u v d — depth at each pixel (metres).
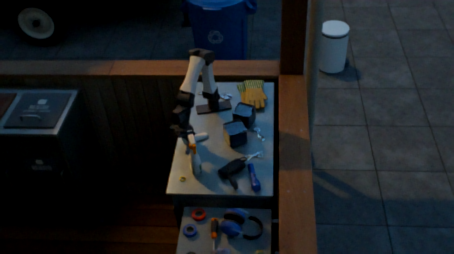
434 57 4.671
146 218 3.396
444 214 3.300
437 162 3.659
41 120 2.786
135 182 3.652
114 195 3.567
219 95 2.632
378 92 4.313
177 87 3.034
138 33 5.269
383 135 3.902
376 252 3.108
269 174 2.329
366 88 4.372
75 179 3.010
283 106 2.671
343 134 3.935
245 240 2.150
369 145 3.828
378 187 3.505
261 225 2.170
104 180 3.515
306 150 2.409
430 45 4.828
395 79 4.443
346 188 3.512
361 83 4.423
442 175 3.559
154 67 3.012
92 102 3.168
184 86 2.350
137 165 3.557
